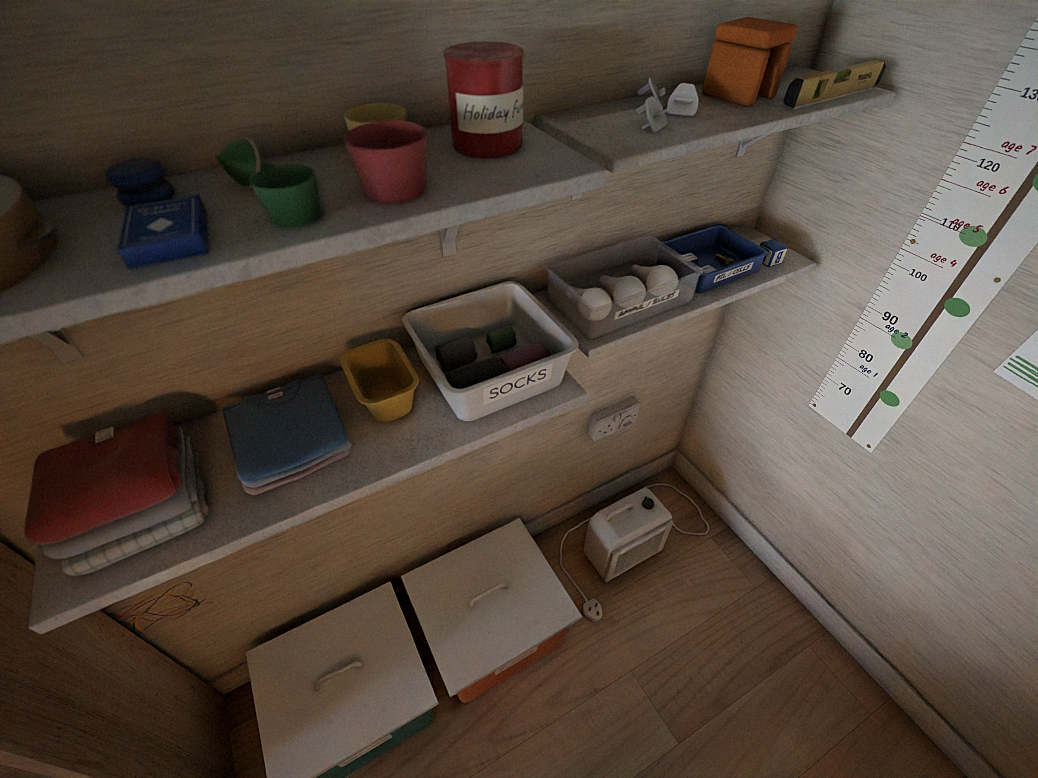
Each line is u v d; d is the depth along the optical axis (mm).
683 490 1806
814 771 1240
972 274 878
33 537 566
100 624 940
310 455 706
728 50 778
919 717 1291
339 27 592
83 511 582
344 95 638
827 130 1004
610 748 1275
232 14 541
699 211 1095
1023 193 785
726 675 1389
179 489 645
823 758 1258
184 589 1052
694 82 881
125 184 516
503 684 1376
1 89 494
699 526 1706
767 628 1475
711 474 1708
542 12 690
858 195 996
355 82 635
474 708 1337
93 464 634
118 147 563
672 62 835
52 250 479
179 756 1027
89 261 467
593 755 1265
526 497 1516
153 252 457
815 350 1199
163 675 1090
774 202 1158
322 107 634
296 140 643
